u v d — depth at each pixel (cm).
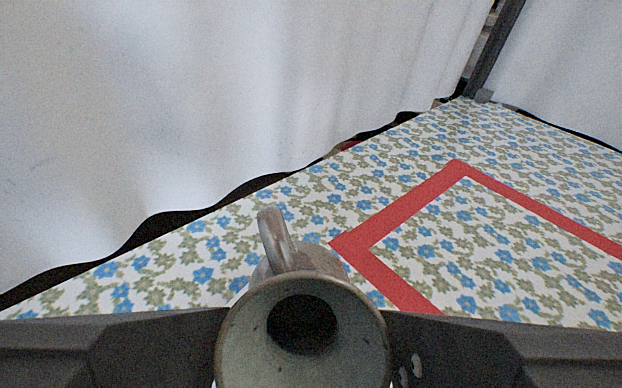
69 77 23.2
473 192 45.6
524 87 69.2
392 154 51.7
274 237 13.8
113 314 7.4
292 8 30.9
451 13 52.6
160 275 31.0
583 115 62.3
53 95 22.3
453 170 49.5
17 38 19.3
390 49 47.1
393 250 35.9
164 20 23.9
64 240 28.8
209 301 29.3
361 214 40.0
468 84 71.9
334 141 51.0
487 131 61.0
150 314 7.6
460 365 6.3
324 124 45.0
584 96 60.7
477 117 65.6
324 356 14.0
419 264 34.6
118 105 27.4
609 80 57.5
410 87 61.3
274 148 42.2
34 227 26.9
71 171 25.3
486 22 103.3
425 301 31.1
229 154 37.6
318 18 32.9
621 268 36.6
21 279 29.0
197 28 26.2
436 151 53.6
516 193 46.2
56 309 27.5
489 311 30.9
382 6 41.1
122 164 30.6
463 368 6.1
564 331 5.2
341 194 42.8
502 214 42.3
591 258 37.5
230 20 28.6
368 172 47.2
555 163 53.8
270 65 34.1
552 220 42.2
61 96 22.9
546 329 5.5
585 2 56.6
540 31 62.2
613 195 47.9
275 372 12.8
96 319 5.9
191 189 35.9
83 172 26.3
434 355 7.5
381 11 41.5
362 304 11.0
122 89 26.6
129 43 24.3
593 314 31.6
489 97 70.6
